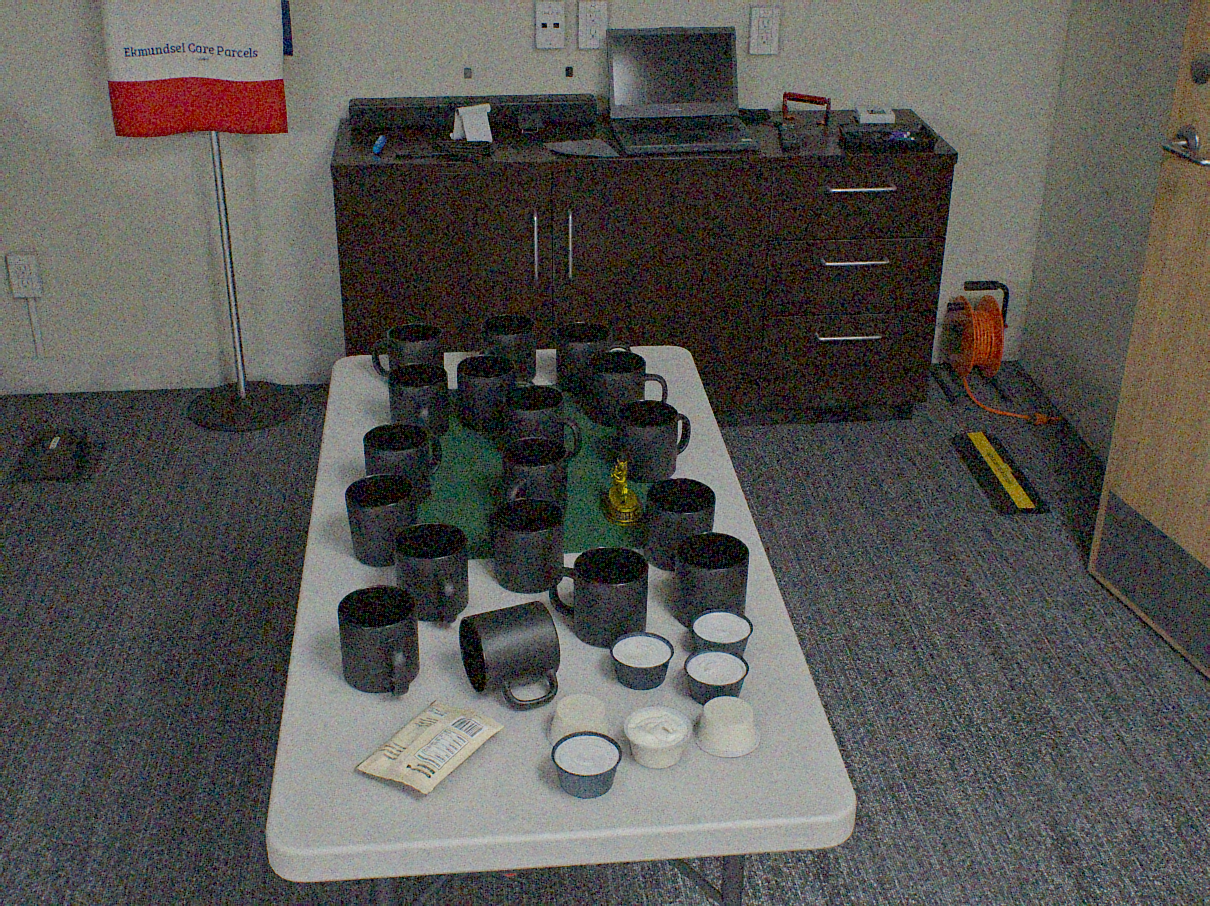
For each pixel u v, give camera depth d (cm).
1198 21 274.5
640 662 171.2
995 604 322.6
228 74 359.5
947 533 349.1
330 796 155.3
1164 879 249.0
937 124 403.3
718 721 161.5
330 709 168.3
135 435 389.0
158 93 358.1
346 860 149.2
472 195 355.7
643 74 375.3
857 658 304.5
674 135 364.4
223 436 389.0
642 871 249.7
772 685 173.3
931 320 383.5
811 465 378.4
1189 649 301.7
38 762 272.5
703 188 360.9
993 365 411.2
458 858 150.6
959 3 388.8
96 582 326.4
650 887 246.4
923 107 400.7
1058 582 330.7
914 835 258.1
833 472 375.2
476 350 374.2
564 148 355.4
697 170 358.6
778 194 363.5
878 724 285.4
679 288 372.2
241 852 252.5
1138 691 295.4
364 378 246.8
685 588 181.1
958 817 262.3
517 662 167.8
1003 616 318.6
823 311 379.1
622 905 242.7
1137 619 318.0
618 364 235.3
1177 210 287.4
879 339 384.4
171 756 274.6
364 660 168.8
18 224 389.7
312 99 382.9
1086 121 385.4
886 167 363.2
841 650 306.9
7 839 254.4
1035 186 414.5
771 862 251.9
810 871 250.1
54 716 284.5
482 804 154.5
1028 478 373.5
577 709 163.2
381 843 149.3
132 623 312.6
